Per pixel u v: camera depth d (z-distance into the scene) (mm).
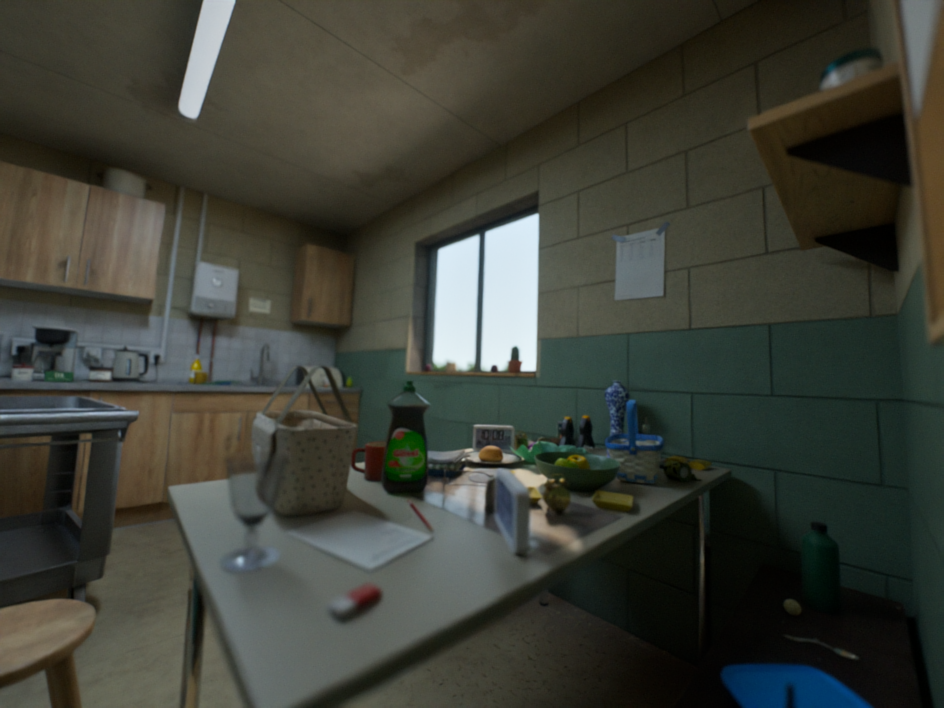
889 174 581
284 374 3483
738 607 954
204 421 2571
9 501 1949
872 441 1074
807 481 1171
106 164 2712
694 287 1471
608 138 1810
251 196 3162
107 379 2288
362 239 3658
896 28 477
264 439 782
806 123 615
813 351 1192
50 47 1711
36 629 768
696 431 1417
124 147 2503
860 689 683
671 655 1389
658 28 1530
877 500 1054
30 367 2063
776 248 1290
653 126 1652
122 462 2271
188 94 1890
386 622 421
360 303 3557
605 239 1773
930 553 687
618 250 1717
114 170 2540
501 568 555
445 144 2368
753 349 1311
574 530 707
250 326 3318
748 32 1408
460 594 483
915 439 833
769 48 1354
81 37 1656
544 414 1928
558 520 757
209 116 2174
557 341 1914
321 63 1777
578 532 698
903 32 467
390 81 1874
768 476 1244
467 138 2301
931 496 656
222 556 554
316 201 3215
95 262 2420
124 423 1485
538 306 2024
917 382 759
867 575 1051
